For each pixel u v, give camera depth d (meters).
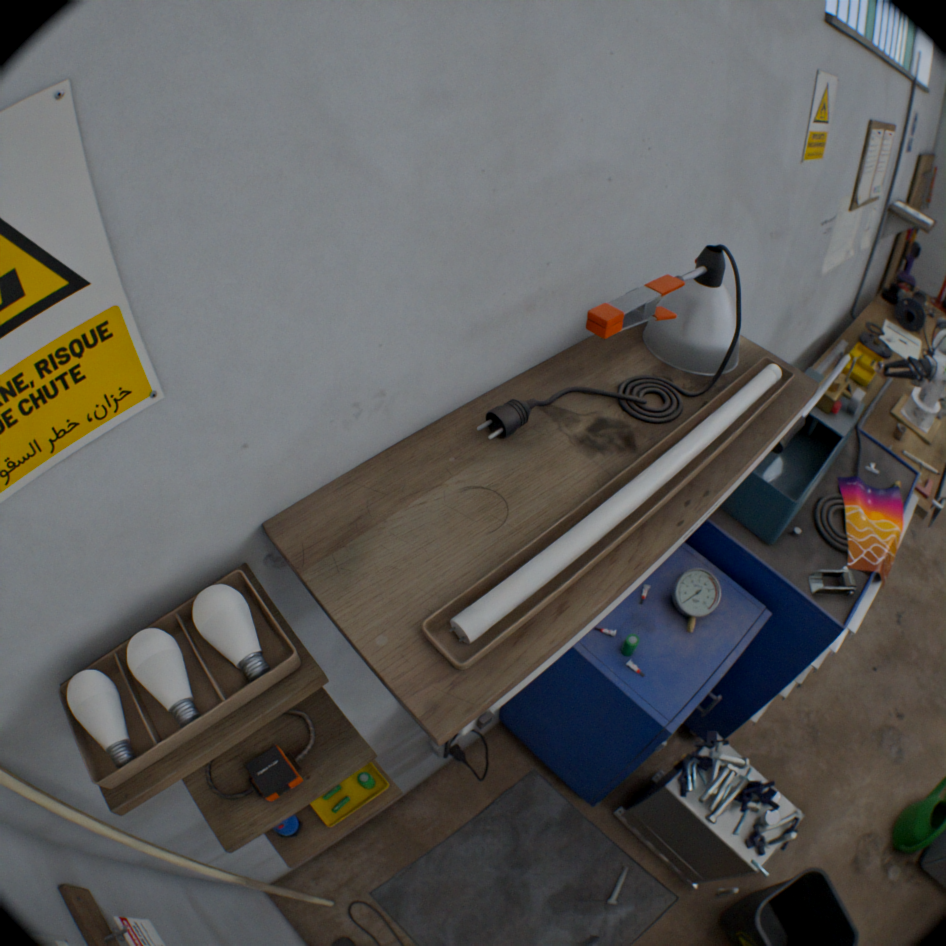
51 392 0.335
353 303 0.504
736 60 0.624
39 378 0.321
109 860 0.715
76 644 0.475
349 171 0.412
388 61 0.361
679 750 1.734
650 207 0.719
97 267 0.312
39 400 0.330
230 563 0.584
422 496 0.609
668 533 0.574
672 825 1.281
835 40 0.767
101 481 0.415
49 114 0.215
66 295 0.305
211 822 0.646
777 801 1.113
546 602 0.507
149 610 0.532
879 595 2.092
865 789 1.526
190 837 0.880
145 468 0.443
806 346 1.895
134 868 0.782
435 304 0.575
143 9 0.210
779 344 1.584
